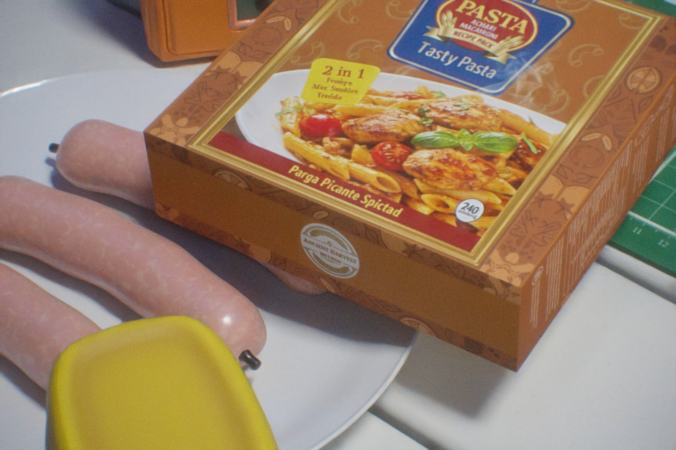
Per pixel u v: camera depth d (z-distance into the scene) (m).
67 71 0.632
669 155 0.594
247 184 0.492
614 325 0.536
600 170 0.484
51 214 0.531
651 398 0.514
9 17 0.657
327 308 0.530
